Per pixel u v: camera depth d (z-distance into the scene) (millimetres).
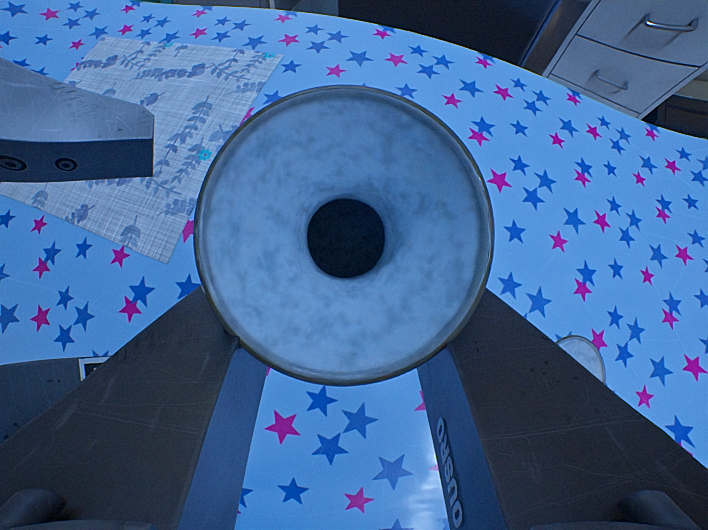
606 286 387
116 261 372
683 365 358
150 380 58
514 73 492
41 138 87
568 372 60
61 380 72
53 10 515
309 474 315
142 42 489
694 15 730
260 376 89
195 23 506
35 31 496
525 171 431
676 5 719
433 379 79
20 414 66
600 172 442
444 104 457
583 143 456
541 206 416
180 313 78
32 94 89
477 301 70
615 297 383
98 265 369
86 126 94
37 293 353
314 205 95
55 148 91
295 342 76
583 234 408
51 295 354
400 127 73
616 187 436
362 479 316
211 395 56
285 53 478
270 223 84
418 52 490
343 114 73
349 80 463
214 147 420
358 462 321
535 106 471
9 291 352
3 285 354
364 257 212
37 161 93
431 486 315
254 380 82
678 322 376
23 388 68
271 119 71
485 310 80
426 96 460
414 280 82
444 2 544
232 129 429
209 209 72
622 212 423
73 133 92
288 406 336
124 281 365
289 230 89
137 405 52
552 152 445
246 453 70
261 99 447
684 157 467
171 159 413
